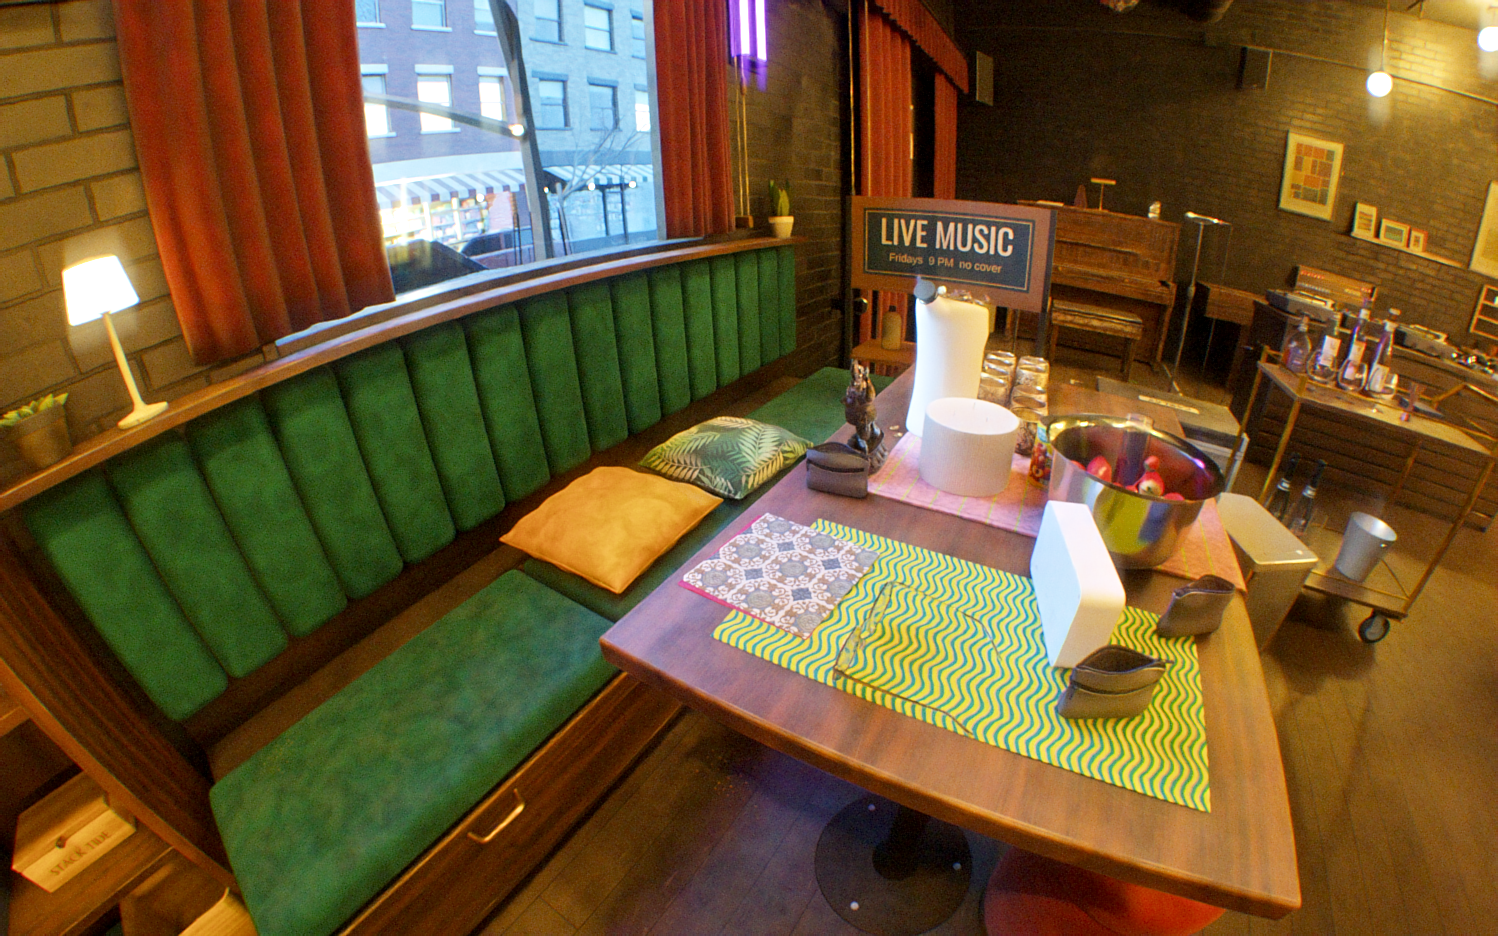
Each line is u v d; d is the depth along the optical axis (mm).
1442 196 2032
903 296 3296
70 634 458
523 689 825
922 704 412
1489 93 1420
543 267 1255
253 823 530
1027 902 631
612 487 1217
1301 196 2833
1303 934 576
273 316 666
